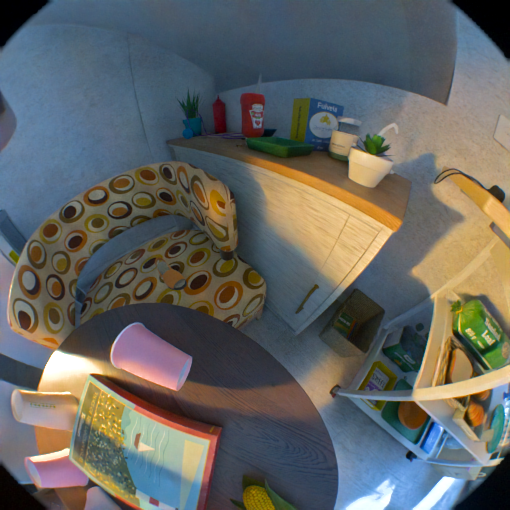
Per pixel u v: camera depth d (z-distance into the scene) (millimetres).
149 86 504
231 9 161
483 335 137
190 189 417
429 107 172
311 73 423
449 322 268
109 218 504
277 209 404
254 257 665
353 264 288
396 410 332
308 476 100
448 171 166
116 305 415
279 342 732
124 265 528
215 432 140
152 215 626
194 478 85
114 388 161
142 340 192
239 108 713
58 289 280
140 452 98
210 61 512
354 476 228
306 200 308
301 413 177
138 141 696
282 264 518
